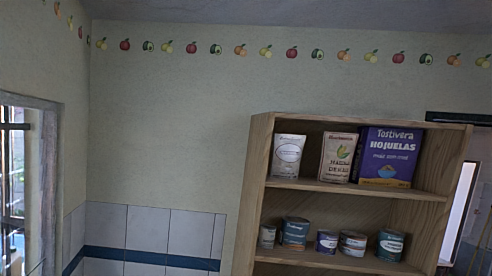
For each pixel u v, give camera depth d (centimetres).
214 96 115.7
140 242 128.9
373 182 103.7
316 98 112.0
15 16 63.8
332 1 86.7
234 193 121.2
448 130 93.2
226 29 111.3
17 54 65.8
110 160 124.4
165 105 118.3
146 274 131.1
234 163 119.2
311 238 119.8
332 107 111.9
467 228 397.4
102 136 123.1
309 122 108.1
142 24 114.1
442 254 260.0
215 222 123.9
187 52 114.0
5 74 62.0
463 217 242.6
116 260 131.6
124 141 122.4
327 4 88.8
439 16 91.5
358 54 108.0
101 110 121.3
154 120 119.7
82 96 112.5
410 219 104.8
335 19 99.4
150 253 129.3
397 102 109.3
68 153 102.8
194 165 121.0
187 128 118.9
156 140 121.0
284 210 119.1
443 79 106.5
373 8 89.3
